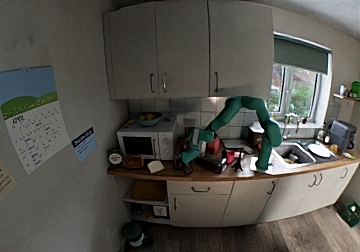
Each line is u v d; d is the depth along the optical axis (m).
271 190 0.942
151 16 0.795
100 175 0.923
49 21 0.401
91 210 0.766
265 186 0.930
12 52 0.273
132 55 0.918
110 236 0.879
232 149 1.236
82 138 0.754
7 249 0.180
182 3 0.739
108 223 0.938
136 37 0.864
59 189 0.540
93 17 0.712
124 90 1.027
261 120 0.811
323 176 0.844
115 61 0.944
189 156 0.864
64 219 0.525
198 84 0.953
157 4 0.756
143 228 1.349
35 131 0.431
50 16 0.395
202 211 1.102
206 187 0.979
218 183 0.953
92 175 0.831
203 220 1.161
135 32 0.849
